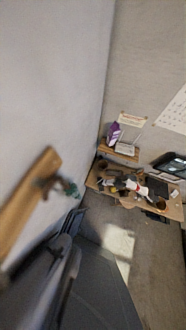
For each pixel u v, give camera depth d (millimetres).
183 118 373
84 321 334
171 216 746
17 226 134
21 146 115
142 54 256
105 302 430
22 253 194
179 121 394
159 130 493
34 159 148
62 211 465
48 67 103
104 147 700
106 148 694
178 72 255
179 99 319
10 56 64
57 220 426
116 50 272
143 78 317
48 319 300
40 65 92
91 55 186
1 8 55
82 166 575
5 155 97
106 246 1153
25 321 115
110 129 566
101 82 338
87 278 547
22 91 87
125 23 217
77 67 159
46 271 187
